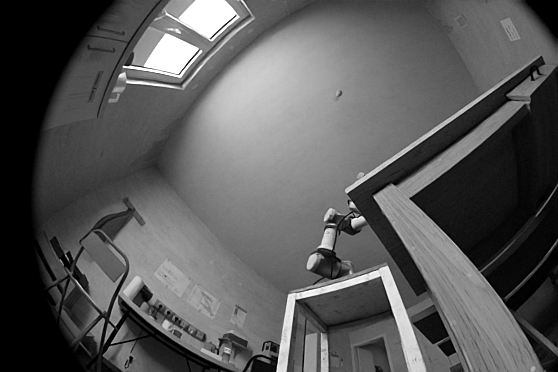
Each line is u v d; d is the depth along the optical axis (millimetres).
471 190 415
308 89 1693
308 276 2842
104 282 705
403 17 1196
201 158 2004
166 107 1308
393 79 1604
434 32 1232
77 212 627
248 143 1946
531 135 239
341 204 2274
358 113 1801
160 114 1307
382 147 1959
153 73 810
